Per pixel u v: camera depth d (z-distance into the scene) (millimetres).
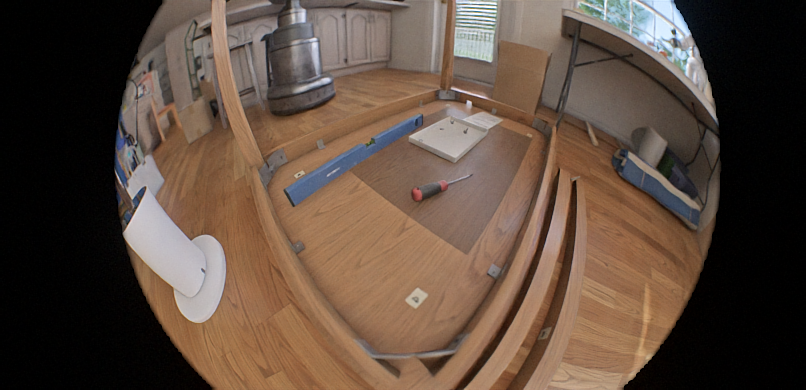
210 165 548
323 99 1061
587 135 986
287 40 766
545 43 1143
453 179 532
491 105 997
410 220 413
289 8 688
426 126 806
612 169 652
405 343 204
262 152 650
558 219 372
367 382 146
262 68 1182
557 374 111
